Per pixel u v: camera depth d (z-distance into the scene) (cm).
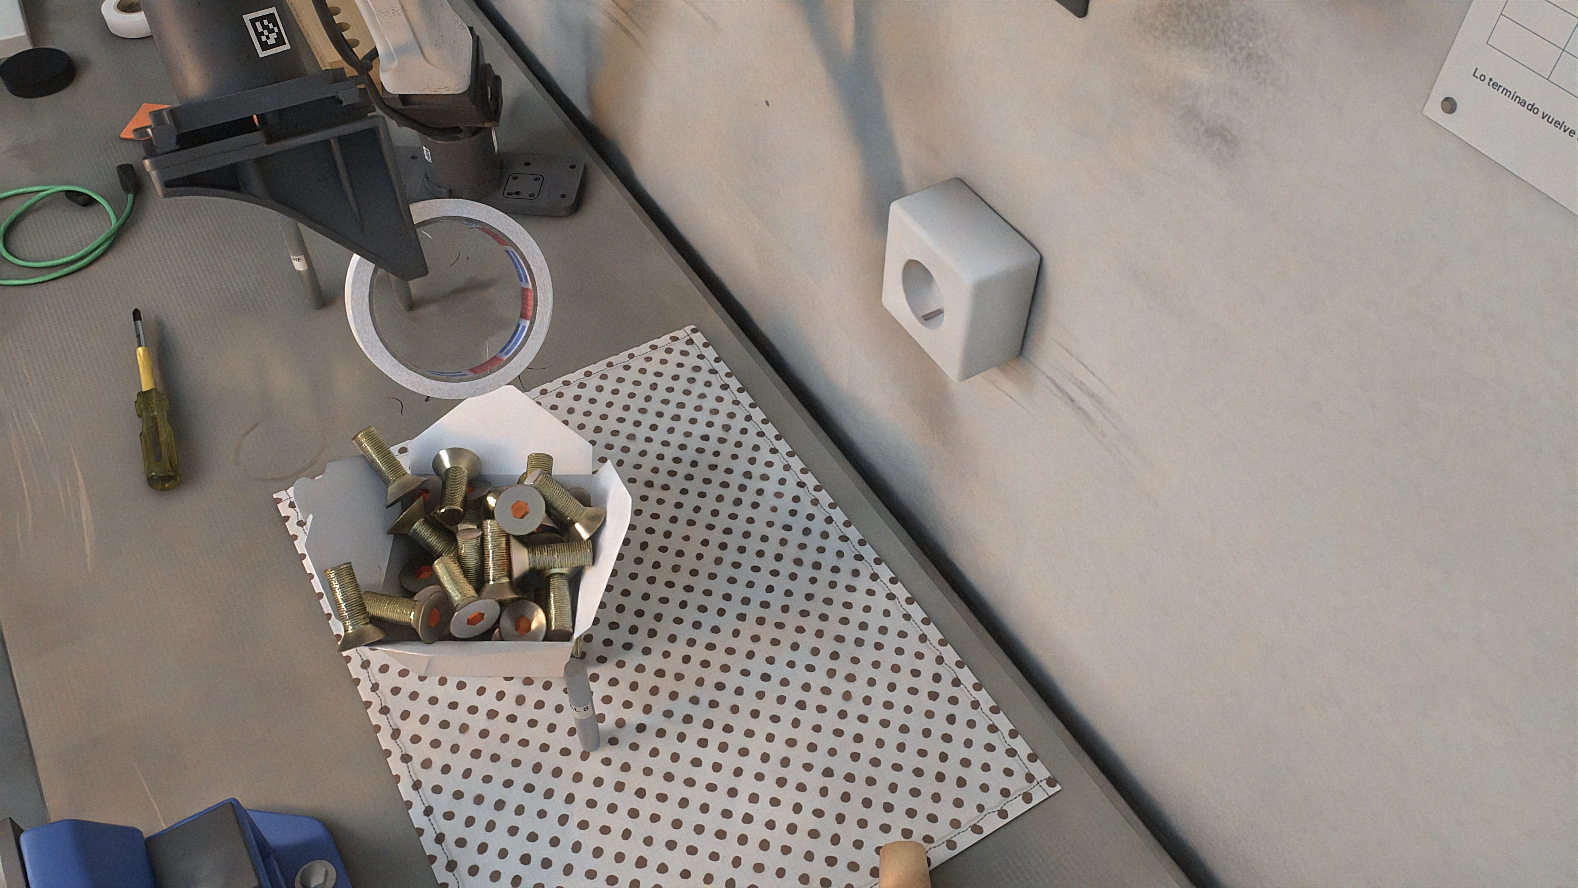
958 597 87.4
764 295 102.2
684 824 76.5
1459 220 44.7
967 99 67.4
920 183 74.8
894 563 89.1
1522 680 50.4
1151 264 59.8
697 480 93.3
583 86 120.6
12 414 96.6
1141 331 62.4
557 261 108.4
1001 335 69.9
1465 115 42.7
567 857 75.1
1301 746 64.3
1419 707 55.9
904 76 71.8
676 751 79.5
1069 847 76.2
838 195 84.3
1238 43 50.1
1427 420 49.3
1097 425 68.8
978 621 86.2
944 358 70.7
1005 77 63.8
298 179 59.5
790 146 87.7
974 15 64.0
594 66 115.8
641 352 101.4
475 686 82.2
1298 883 69.4
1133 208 59.3
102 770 78.4
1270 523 59.7
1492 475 47.7
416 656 78.8
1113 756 81.9
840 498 92.7
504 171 113.8
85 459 93.9
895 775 78.7
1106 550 72.9
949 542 90.4
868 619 85.9
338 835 76.0
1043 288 68.1
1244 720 67.7
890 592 87.3
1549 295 42.9
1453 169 44.1
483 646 74.7
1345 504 54.9
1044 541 78.7
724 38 90.0
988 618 89.8
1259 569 61.7
